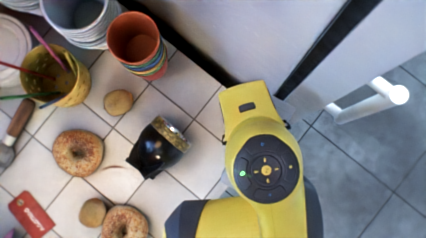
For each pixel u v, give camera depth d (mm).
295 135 1928
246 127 654
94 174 1110
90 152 1080
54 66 1128
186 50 1313
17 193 1110
